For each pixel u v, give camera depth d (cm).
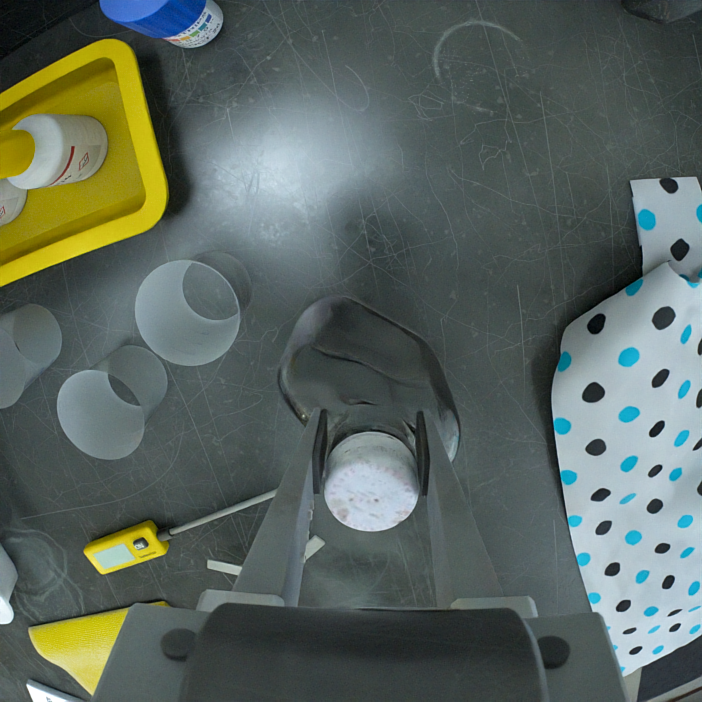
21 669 45.1
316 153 28.5
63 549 38.3
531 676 5.5
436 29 25.8
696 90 25.7
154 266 30.8
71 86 26.2
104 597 39.8
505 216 29.3
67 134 23.2
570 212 29.0
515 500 35.4
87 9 25.2
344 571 37.7
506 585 37.9
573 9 24.7
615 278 30.2
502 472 34.7
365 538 36.6
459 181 28.8
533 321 31.3
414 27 25.8
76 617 40.9
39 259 27.7
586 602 38.5
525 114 27.3
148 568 38.4
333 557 37.3
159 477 35.6
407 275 30.6
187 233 30.1
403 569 37.5
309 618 6.7
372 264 30.5
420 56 26.4
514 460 34.3
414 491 17.4
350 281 30.8
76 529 37.5
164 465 35.2
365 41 26.2
